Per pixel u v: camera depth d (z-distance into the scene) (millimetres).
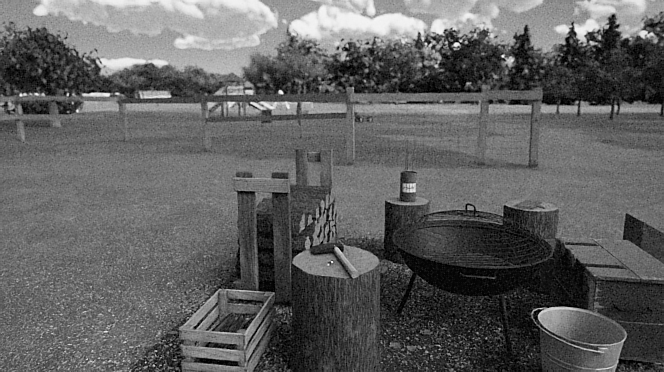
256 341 1863
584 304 1859
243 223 2342
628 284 1773
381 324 2209
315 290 1657
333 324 1657
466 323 2219
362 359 1708
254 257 2365
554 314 1787
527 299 2480
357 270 1688
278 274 2354
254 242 2350
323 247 1889
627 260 1940
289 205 2286
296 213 2436
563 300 2125
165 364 1884
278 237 2316
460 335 2099
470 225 2477
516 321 2235
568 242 2184
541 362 1883
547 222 2696
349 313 1639
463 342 2045
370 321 1721
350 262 1773
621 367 1843
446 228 2498
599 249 2085
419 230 2446
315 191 3195
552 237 2736
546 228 2701
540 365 1863
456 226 2498
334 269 1700
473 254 2395
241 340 1734
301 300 1720
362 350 1702
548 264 2500
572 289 2007
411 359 1913
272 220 2413
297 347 1787
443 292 2579
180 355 1950
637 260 1939
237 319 2059
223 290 2138
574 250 1941
